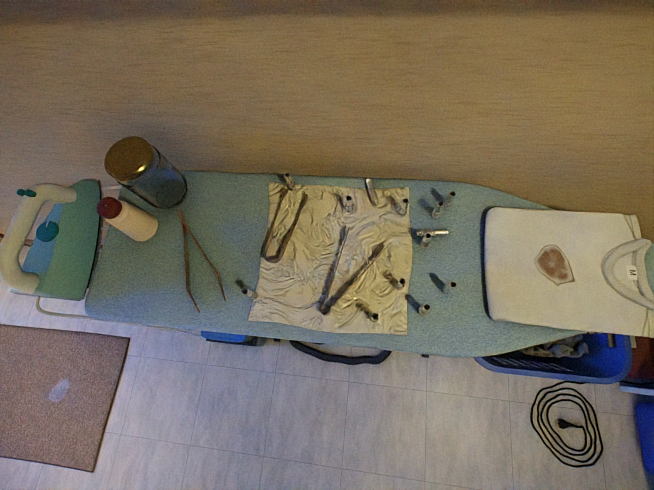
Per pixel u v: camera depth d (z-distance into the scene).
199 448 1.347
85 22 0.420
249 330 0.610
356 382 1.360
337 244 0.641
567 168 0.611
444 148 0.592
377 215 0.651
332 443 1.303
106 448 1.384
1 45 0.471
